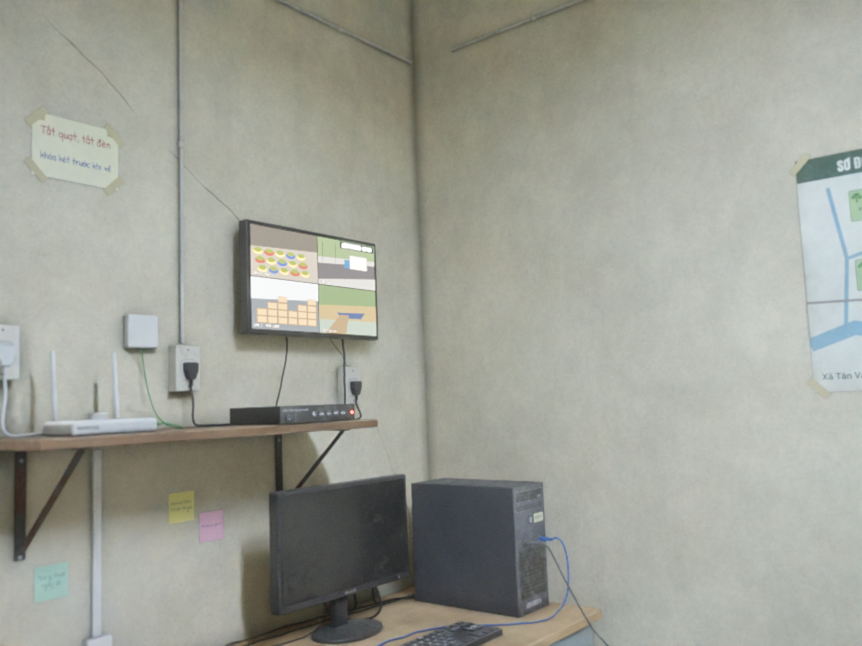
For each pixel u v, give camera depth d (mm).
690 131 2249
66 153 1850
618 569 2314
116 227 1934
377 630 2116
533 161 2574
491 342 2639
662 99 2307
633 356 2321
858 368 1947
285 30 2437
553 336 2492
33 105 1802
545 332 2511
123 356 1917
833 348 1984
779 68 2106
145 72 2038
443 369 2760
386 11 2832
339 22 2632
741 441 2115
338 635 2069
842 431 1964
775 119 2105
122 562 1867
